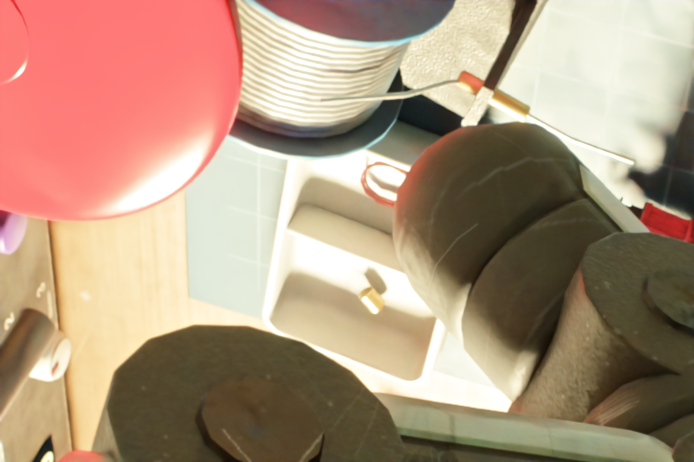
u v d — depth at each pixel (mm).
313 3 394
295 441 98
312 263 548
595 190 153
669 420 135
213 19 181
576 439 109
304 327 553
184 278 578
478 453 104
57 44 186
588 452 108
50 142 197
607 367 139
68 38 185
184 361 101
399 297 546
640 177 489
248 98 414
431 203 152
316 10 393
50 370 562
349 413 102
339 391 104
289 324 553
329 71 406
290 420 100
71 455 95
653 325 140
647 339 138
